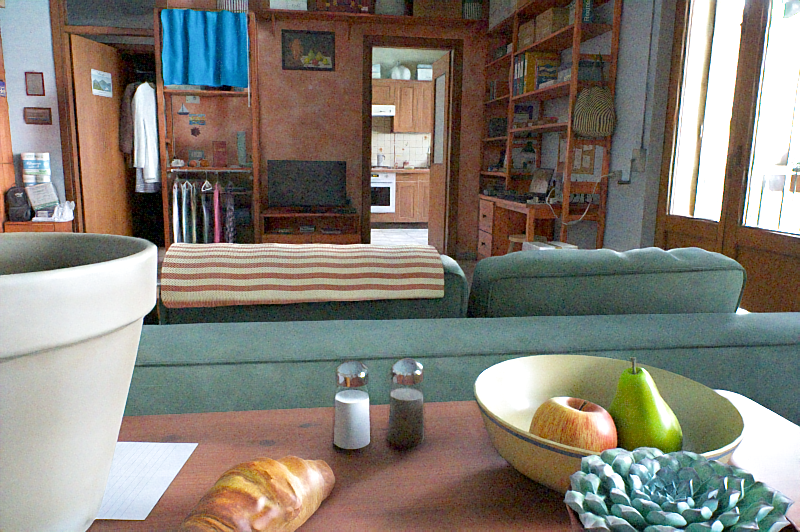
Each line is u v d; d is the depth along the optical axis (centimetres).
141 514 47.0
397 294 92.5
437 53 897.0
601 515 31.0
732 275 103.8
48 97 531.3
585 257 102.9
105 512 47.2
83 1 614.9
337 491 50.9
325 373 75.6
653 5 345.1
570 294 100.0
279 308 92.5
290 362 75.5
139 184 500.9
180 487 51.1
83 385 38.7
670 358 82.7
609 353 81.7
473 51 580.1
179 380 72.8
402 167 916.4
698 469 35.0
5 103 513.7
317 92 565.1
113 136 609.7
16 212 507.2
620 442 51.3
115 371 41.6
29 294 33.6
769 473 55.1
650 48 349.2
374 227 876.3
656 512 30.1
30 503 38.4
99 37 623.0
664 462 35.9
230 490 43.2
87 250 52.7
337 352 77.2
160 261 578.6
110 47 599.2
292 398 75.0
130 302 40.3
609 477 34.1
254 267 89.8
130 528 45.4
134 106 489.8
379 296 92.0
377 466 55.1
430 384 77.5
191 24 500.0
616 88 391.1
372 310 95.3
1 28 516.2
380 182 853.2
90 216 575.4
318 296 90.6
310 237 544.8
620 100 386.3
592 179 425.3
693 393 56.9
